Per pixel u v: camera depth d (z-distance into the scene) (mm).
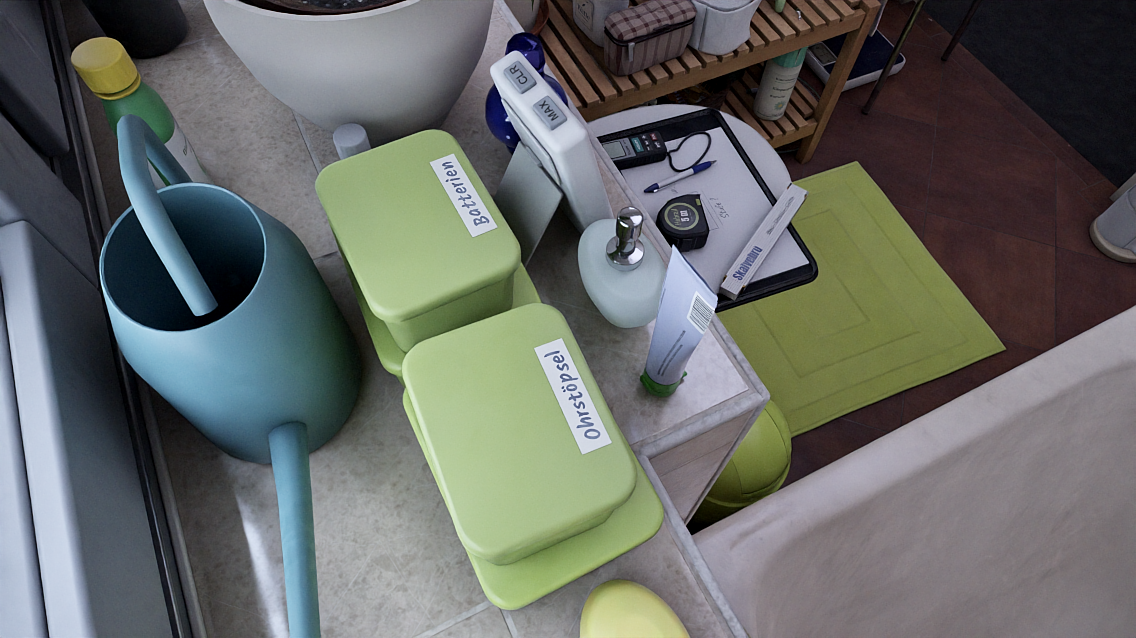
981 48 2168
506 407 321
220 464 419
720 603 389
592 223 455
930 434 876
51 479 297
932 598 979
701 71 1343
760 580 794
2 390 316
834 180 1776
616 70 1287
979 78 1980
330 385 398
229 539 399
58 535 287
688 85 1359
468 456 309
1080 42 2194
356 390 436
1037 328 1591
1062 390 914
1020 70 2125
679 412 443
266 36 408
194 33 598
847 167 1798
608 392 449
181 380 334
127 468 359
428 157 391
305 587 264
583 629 360
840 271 1645
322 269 487
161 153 381
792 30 1376
